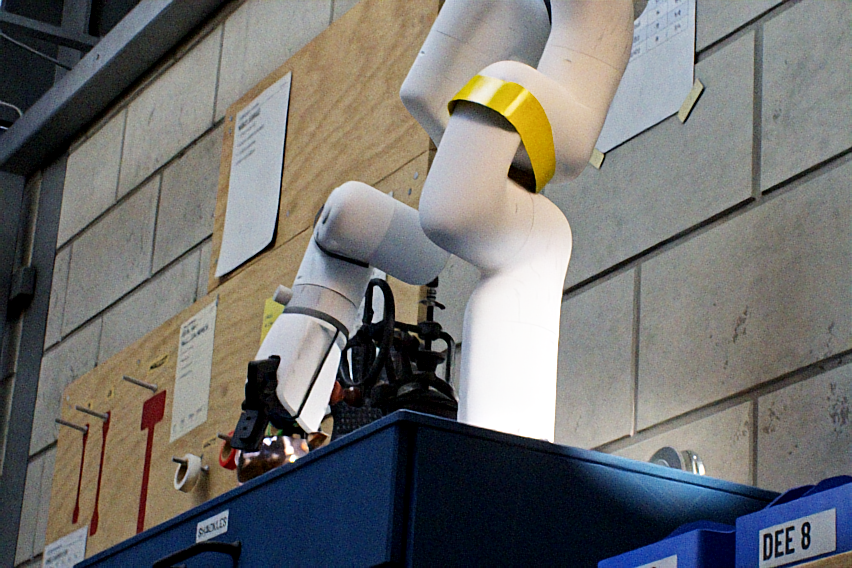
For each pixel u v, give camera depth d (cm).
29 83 555.8
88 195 453.9
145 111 435.1
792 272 238.7
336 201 239.3
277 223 359.5
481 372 224.4
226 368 364.3
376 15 343.9
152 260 413.7
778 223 242.9
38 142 474.7
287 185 359.4
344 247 240.8
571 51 231.6
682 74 266.6
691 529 190.8
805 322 234.7
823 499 161.3
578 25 231.7
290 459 233.4
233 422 356.6
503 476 200.9
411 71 242.0
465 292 302.4
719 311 248.9
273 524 216.1
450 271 307.6
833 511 159.9
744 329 244.0
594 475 205.6
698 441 246.8
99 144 455.2
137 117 438.4
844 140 236.0
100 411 412.1
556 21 233.9
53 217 471.5
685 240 258.8
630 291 266.1
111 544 391.5
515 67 226.5
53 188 476.1
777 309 239.5
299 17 376.8
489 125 224.7
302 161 356.3
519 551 199.5
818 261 235.1
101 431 409.2
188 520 234.9
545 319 226.9
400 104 329.0
